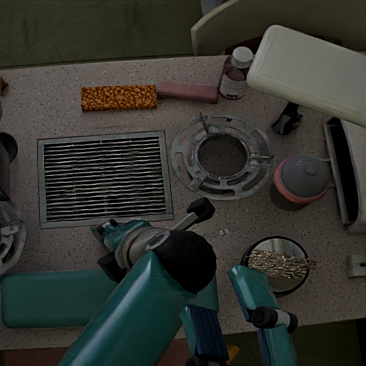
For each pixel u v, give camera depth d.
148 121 0.955
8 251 0.853
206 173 0.871
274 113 0.973
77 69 0.980
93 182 1.042
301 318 0.863
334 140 0.946
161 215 0.905
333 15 1.074
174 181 0.924
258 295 0.359
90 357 0.455
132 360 0.465
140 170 0.988
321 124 0.972
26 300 0.794
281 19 1.089
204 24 0.976
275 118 0.970
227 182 0.894
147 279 0.526
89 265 0.872
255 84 0.453
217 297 0.821
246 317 0.352
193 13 1.897
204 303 0.808
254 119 0.967
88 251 0.879
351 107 0.446
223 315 0.859
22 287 0.800
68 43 1.833
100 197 0.959
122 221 0.898
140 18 1.879
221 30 1.039
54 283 0.805
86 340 0.473
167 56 1.836
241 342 1.559
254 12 1.046
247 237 0.901
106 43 1.840
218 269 0.882
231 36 1.079
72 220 0.962
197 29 0.969
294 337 1.570
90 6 1.885
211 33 1.020
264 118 0.969
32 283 0.803
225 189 0.862
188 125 0.893
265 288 0.366
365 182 0.842
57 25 1.854
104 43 1.840
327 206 0.925
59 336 0.834
